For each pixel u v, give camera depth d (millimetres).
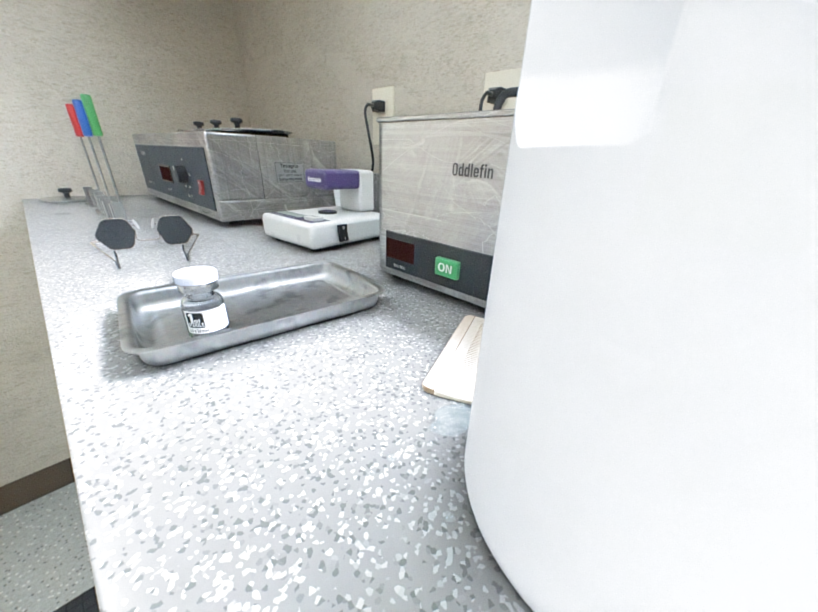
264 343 261
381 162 357
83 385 207
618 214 59
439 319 314
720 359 53
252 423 184
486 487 116
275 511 140
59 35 814
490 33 553
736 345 51
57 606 823
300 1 833
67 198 842
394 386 219
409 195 342
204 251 488
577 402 74
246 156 622
